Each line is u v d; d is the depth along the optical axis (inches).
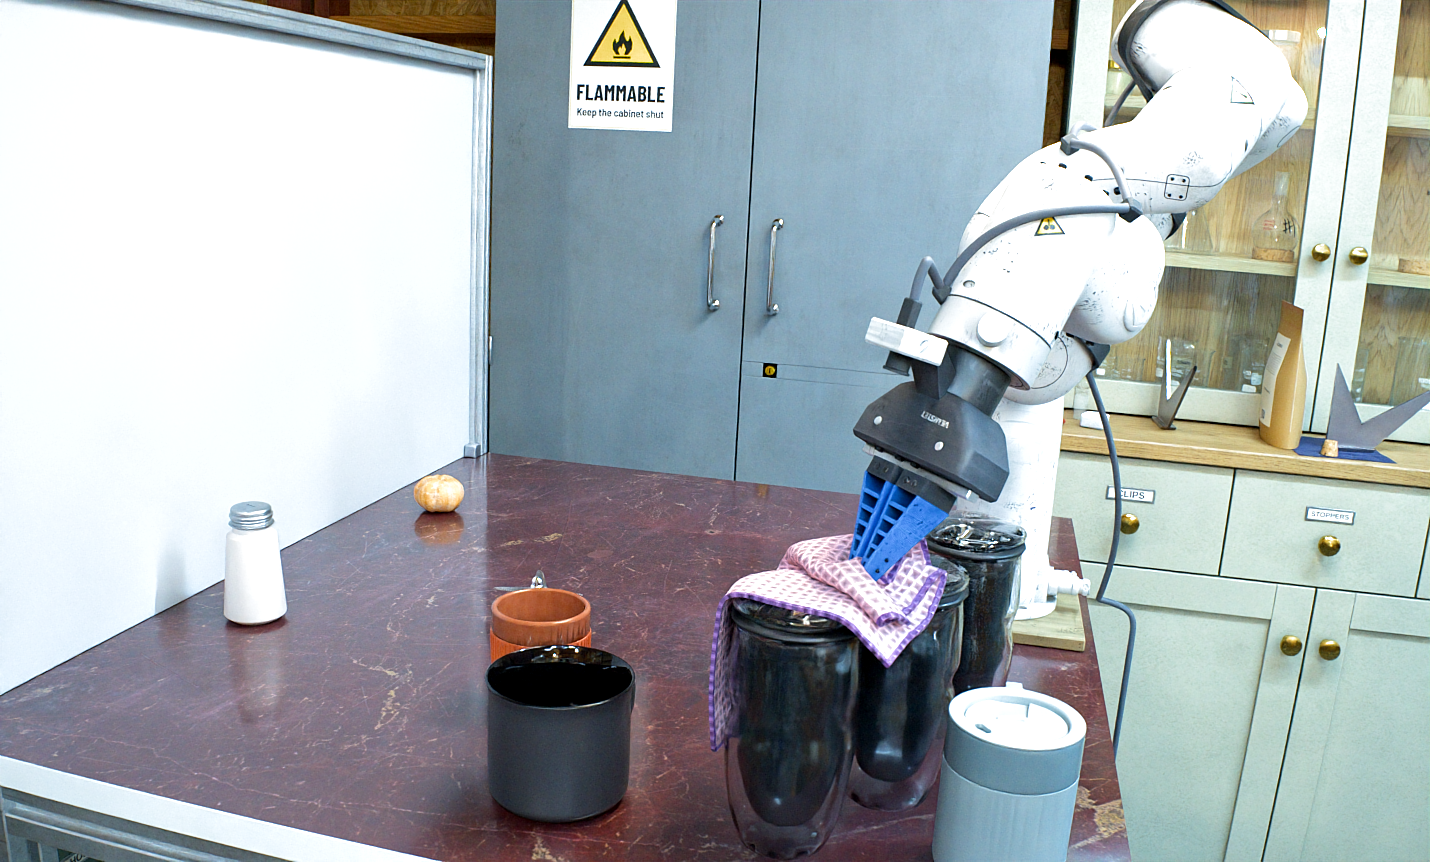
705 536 54.74
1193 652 72.41
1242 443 70.81
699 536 54.69
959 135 70.73
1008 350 27.91
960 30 69.45
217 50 42.13
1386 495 67.32
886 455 30.14
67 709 34.50
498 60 77.02
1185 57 34.64
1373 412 73.41
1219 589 70.96
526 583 47.53
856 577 28.12
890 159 72.05
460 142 62.36
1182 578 71.41
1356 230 71.50
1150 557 71.66
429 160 59.21
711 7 72.86
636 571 49.60
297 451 50.31
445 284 62.47
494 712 30.14
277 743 33.48
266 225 46.41
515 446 82.38
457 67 61.02
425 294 60.37
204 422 43.88
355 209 52.85
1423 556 67.60
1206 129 32.55
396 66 54.92
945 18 69.52
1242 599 70.72
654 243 76.91
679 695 38.14
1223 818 74.01
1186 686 72.94
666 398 78.87
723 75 73.56
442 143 60.37
